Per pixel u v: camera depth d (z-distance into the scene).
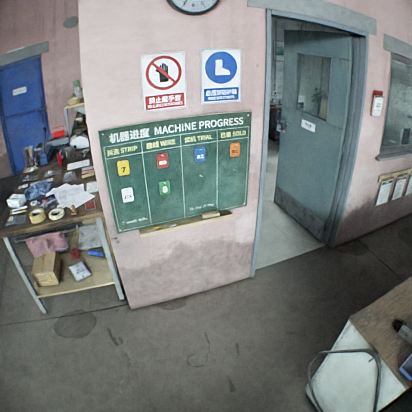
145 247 1.878
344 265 2.477
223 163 1.762
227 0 1.262
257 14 1.356
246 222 2.091
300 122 2.653
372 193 2.552
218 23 1.324
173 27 1.261
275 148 5.031
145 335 1.910
